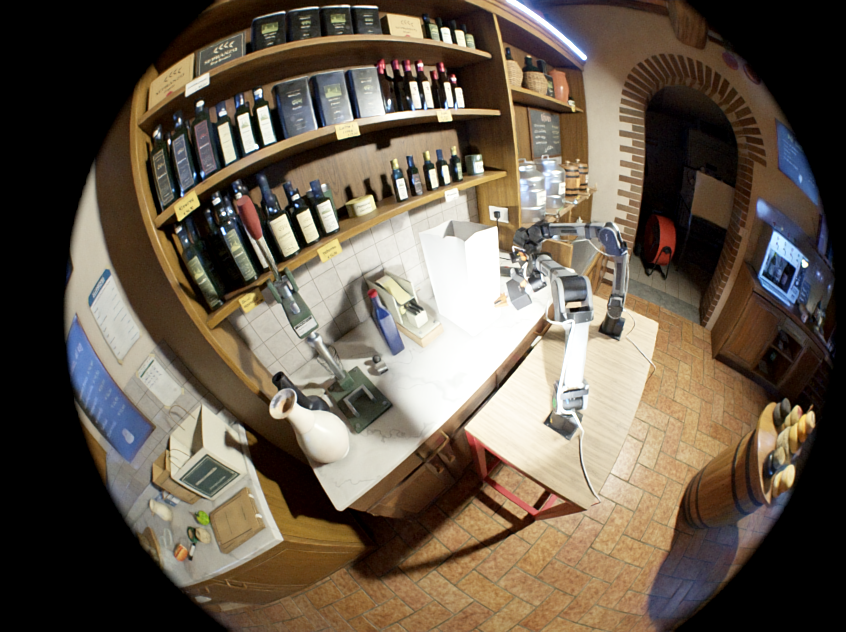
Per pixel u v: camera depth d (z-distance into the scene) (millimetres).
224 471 442
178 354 472
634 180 1578
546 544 827
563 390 537
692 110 1615
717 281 1377
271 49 215
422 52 568
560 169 1329
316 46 304
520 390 742
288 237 549
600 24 672
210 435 456
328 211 613
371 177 850
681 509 627
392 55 544
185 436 443
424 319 921
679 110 2028
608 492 958
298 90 371
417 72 589
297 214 554
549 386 731
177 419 460
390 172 899
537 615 453
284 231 534
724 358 1212
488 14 497
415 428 663
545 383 743
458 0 405
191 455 444
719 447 767
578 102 1440
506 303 855
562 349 835
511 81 864
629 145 1411
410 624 476
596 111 1417
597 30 751
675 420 1120
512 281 866
